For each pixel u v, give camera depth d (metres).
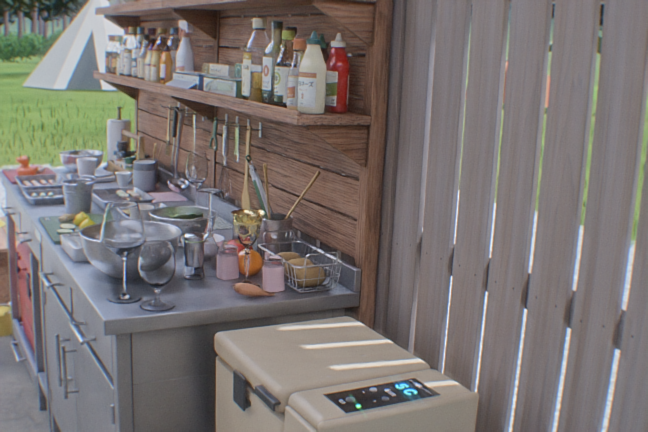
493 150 1.697
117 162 3.619
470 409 1.585
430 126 1.889
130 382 1.889
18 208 3.052
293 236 2.298
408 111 1.964
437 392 1.580
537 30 1.550
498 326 1.718
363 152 2.041
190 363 1.950
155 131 3.654
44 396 3.172
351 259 2.255
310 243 2.468
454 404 1.562
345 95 2.035
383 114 2.029
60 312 2.506
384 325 2.141
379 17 1.964
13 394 3.306
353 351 1.782
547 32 1.534
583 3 1.435
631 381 1.395
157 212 2.557
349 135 2.012
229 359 1.781
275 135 2.526
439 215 1.882
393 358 1.751
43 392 3.167
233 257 2.156
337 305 2.090
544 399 1.601
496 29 1.657
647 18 1.309
